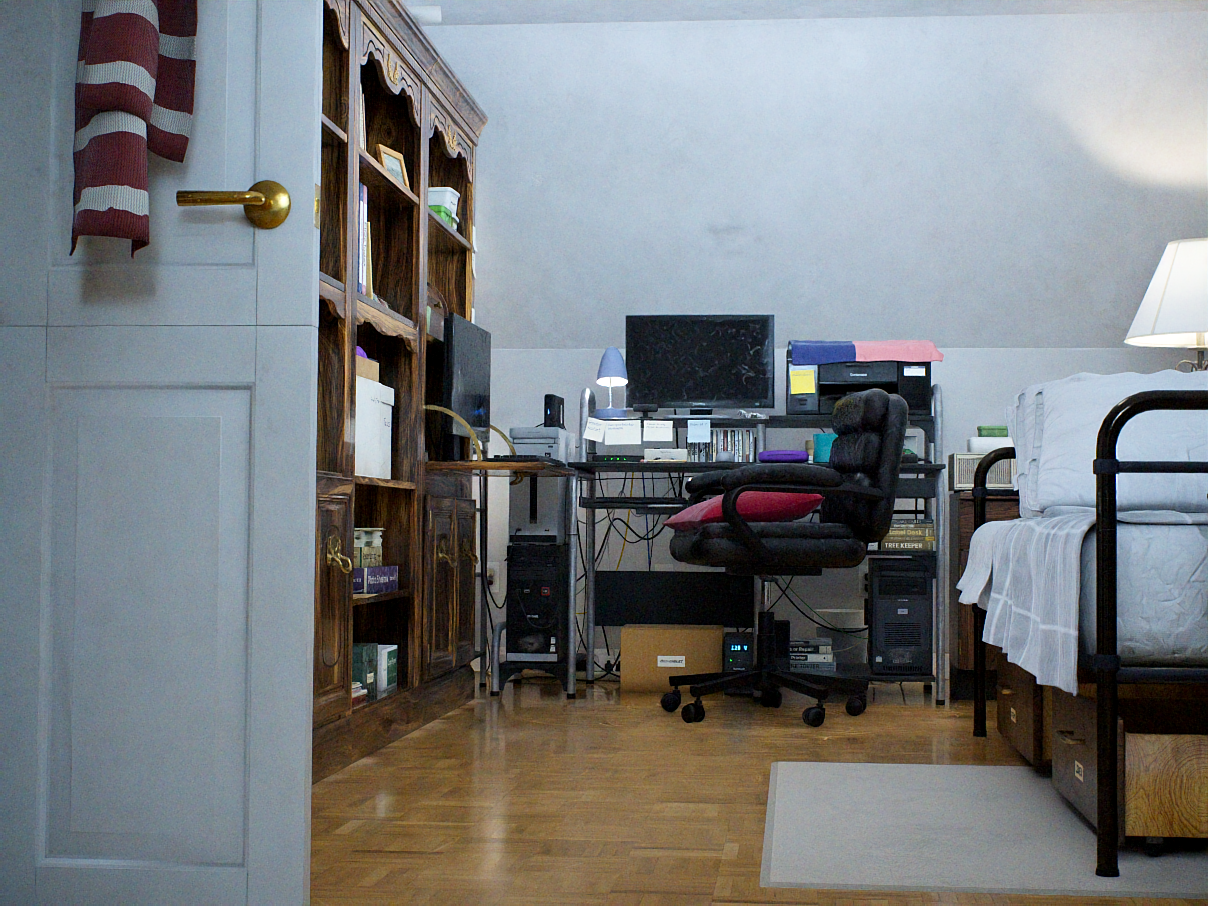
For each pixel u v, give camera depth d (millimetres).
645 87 6060
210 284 2464
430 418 5854
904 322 6756
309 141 2459
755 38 5890
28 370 2484
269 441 2448
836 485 5101
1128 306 6622
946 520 6812
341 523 4078
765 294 6701
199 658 2446
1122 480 4020
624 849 3121
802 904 2675
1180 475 3996
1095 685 4033
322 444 4224
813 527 5151
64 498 2478
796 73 5978
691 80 6027
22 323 2488
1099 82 5923
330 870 2909
